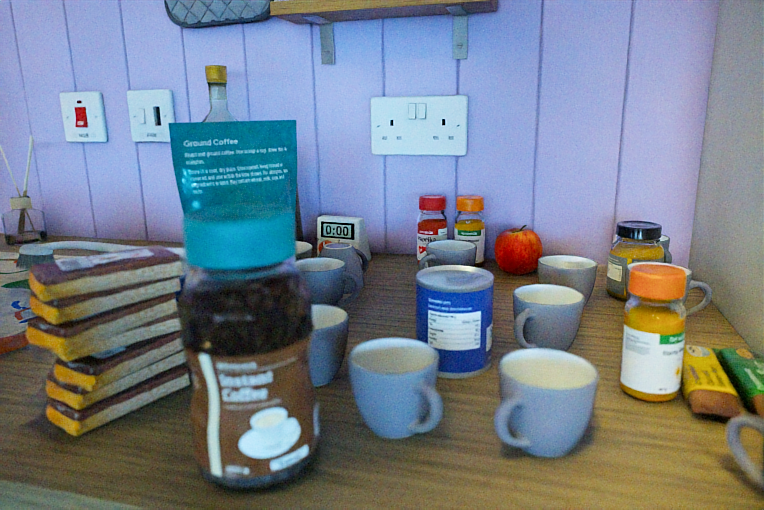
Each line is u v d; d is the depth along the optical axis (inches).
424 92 32.95
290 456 13.53
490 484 13.73
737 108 24.41
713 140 27.71
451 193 33.92
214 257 12.29
